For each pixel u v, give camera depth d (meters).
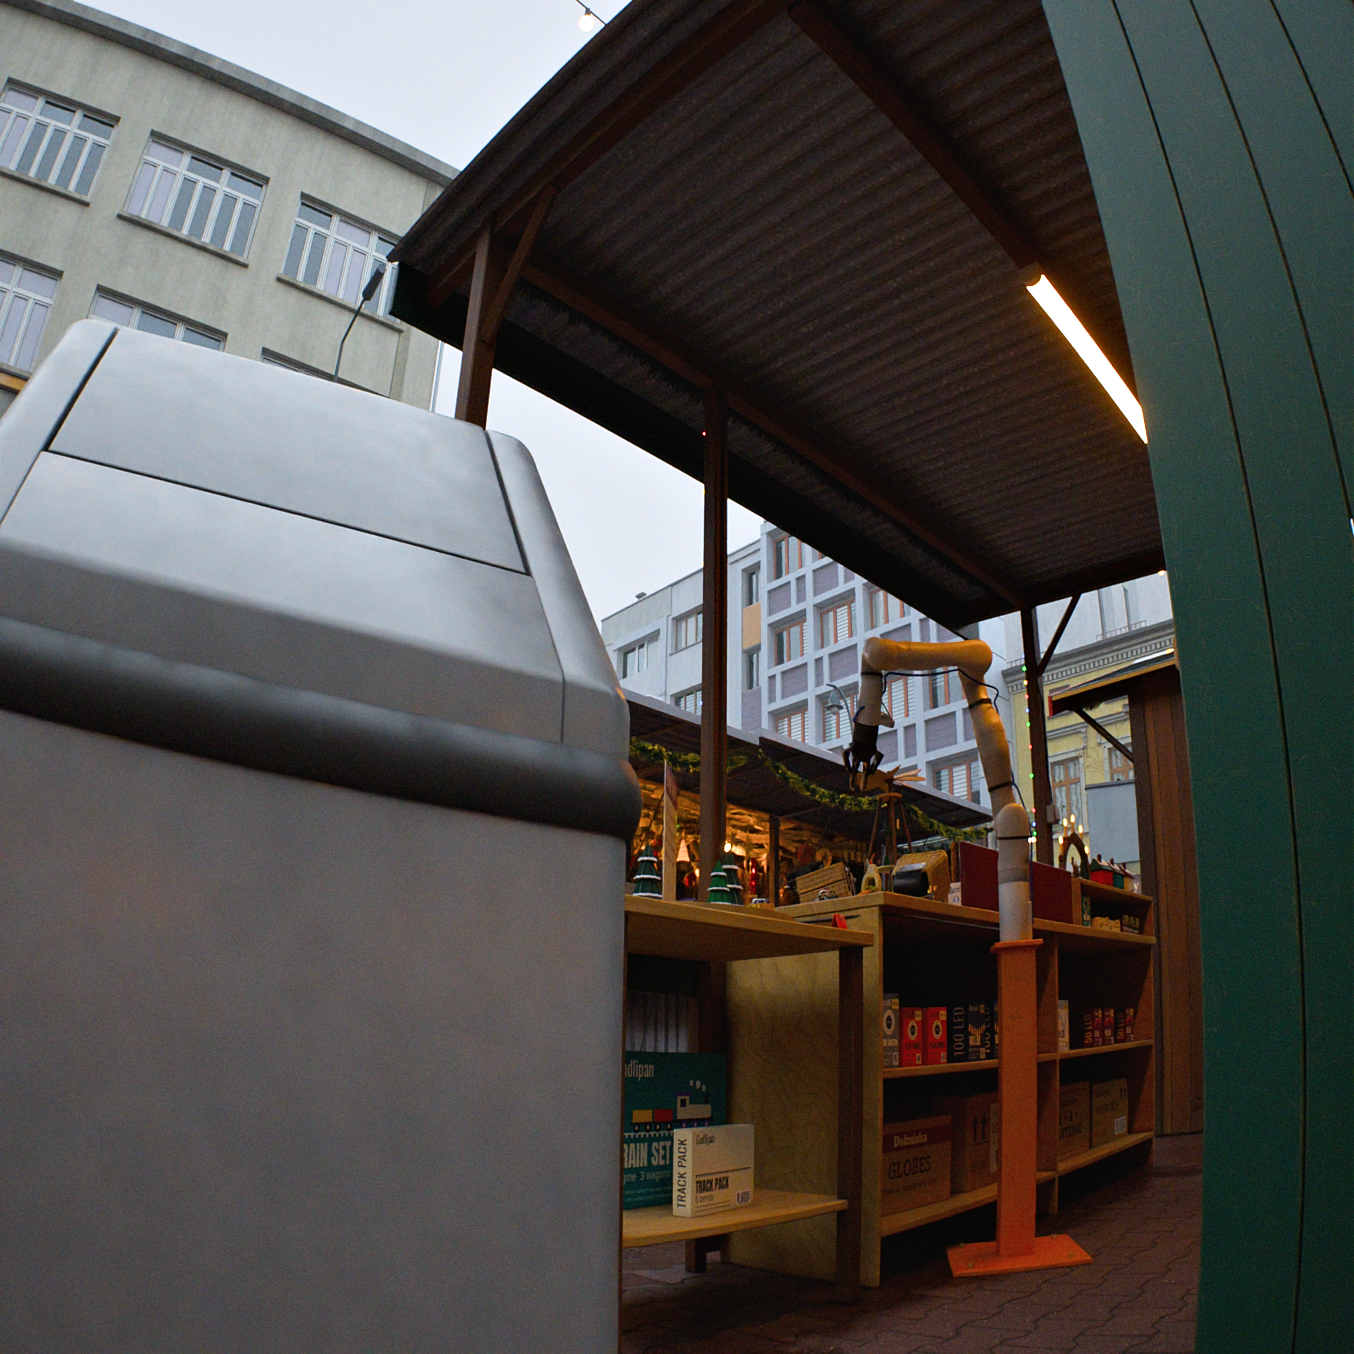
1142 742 5.135
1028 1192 2.331
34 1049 0.279
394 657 0.393
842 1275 2.045
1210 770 0.945
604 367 3.411
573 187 2.601
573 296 2.832
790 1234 2.384
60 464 0.368
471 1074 0.369
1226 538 0.975
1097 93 1.198
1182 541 1.018
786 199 2.598
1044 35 1.935
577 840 0.418
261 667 0.362
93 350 0.466
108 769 0.319
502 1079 0.375
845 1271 2.042
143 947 0.312
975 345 3.117
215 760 0.344
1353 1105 0.737
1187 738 0.973
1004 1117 2.403
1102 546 4.310
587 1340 0.363
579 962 0.405
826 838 9.254
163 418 0.444
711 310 3.080
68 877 0.302
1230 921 0.892
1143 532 4.139
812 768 6.770
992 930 2.805
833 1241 2.281
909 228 2.642
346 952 0.355
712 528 3.088
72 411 0.407
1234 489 0.975
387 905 0.368
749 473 3.919
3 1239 0.251
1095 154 1.189
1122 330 2.917
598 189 2.603
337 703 0.372
